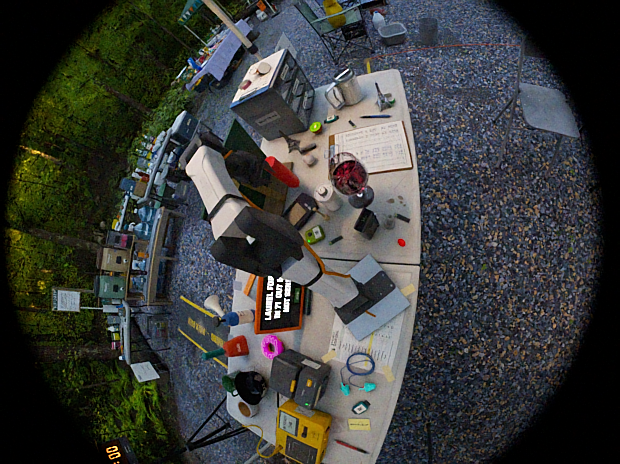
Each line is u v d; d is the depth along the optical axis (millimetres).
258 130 858
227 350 656
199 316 2077
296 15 3087
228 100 3110
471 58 1052
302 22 2762
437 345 926
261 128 837
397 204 565
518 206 810
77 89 2882
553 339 515
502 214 870
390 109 637
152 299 2200
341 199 656
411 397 901
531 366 552
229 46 2963
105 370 4861
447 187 1095
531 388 497
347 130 716
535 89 474
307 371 493
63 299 1359
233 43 3031
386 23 1658
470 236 966
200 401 1833
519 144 828
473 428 612
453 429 681
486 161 962
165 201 2935
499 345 714
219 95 3492
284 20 3311
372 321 515
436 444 688
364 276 559
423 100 1278
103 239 7413
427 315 1007
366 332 516
